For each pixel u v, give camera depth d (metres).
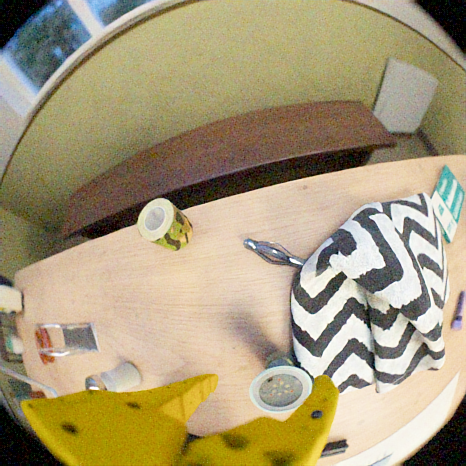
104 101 0.576
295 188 0.217
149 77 0.554
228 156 0.643
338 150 0.562
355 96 0.724
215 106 0.791
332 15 0.282
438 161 0.166
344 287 0.152
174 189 0.650
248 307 0.183
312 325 0.145
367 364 0.113
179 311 0.198
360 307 0.140
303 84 0.692
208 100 0.749
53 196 1.007
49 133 0.553
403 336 0.094
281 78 0.663
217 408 0.144
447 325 0.090
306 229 0.197
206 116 0.841
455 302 0.095
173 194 0.675
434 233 0.122
